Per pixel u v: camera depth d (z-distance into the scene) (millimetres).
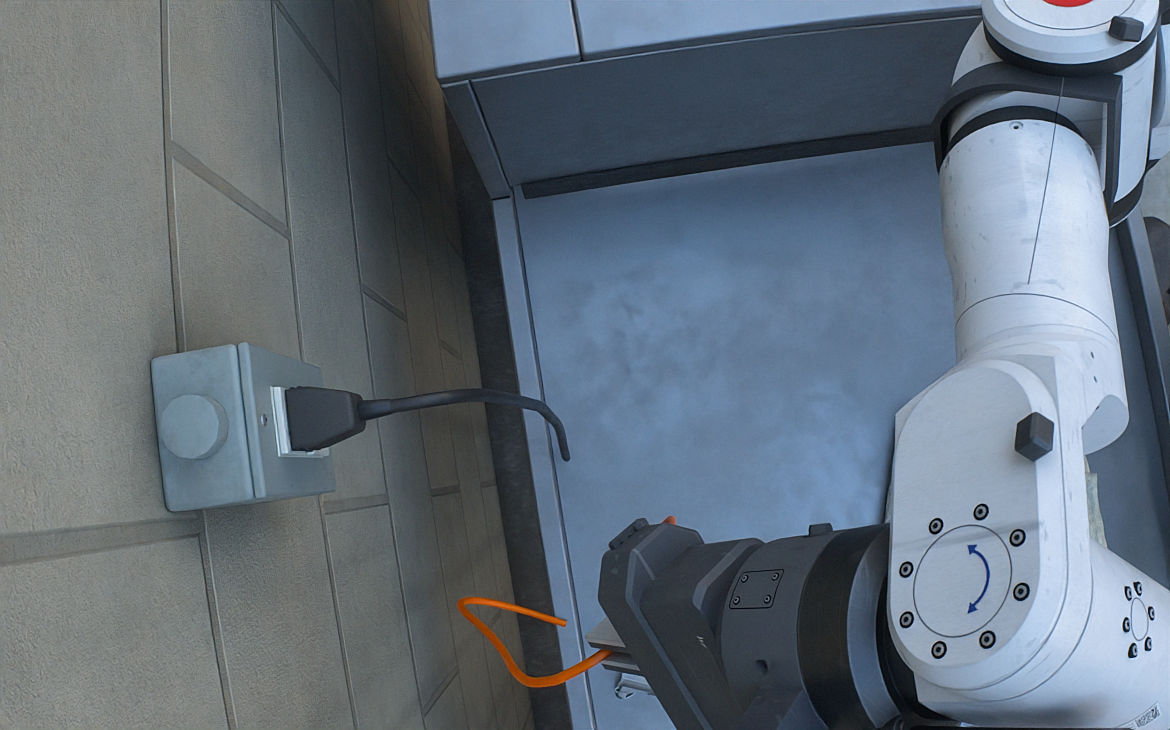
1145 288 786
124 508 372
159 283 441
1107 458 790
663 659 411
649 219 827
